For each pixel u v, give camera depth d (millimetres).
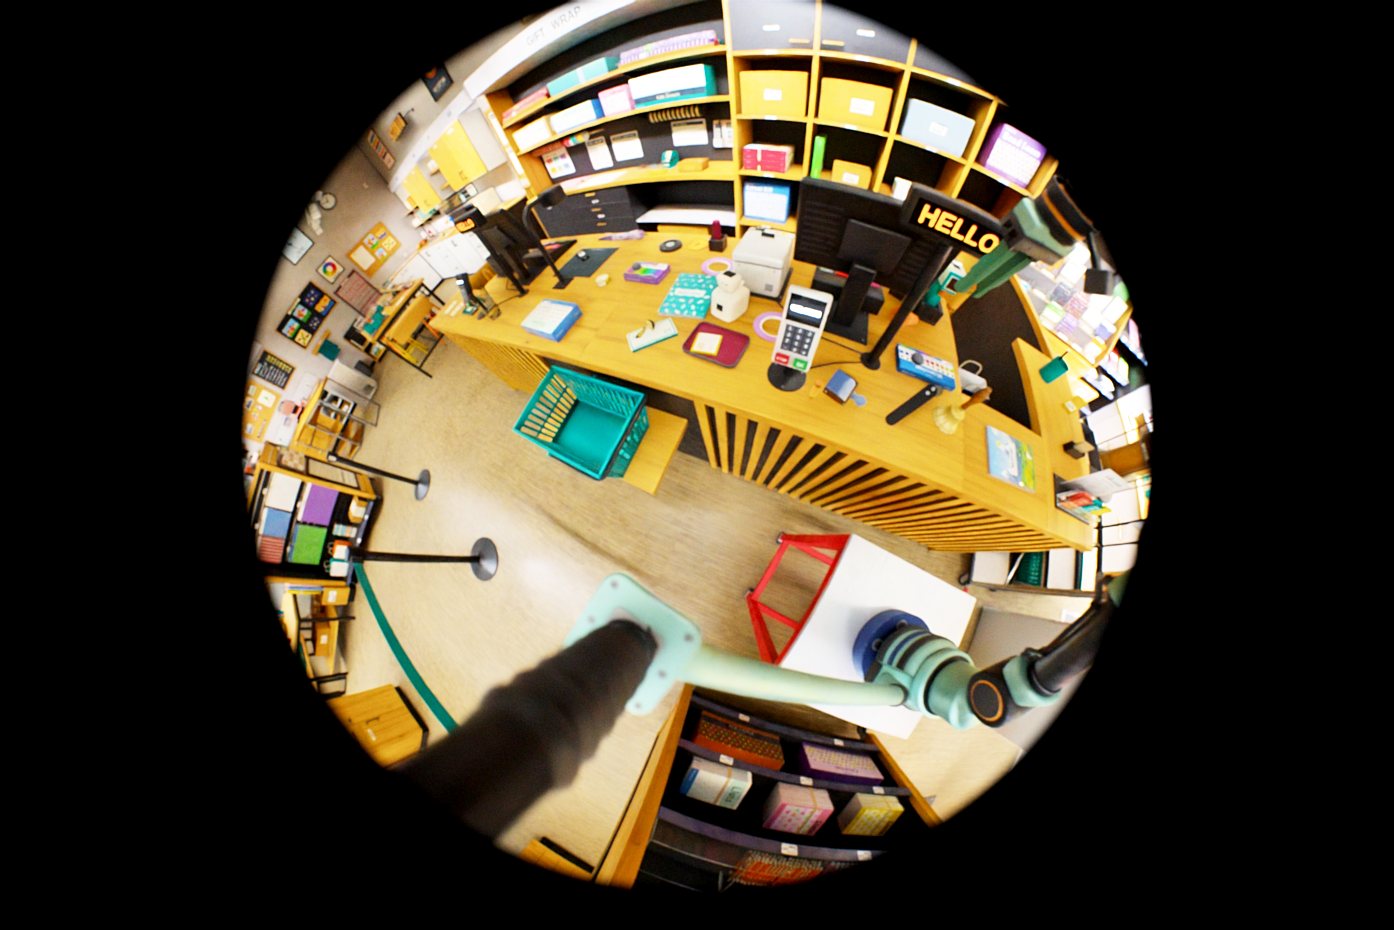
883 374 562
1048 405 442
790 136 1097
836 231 421
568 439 938
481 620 1254
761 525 1324
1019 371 539
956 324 1300
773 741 668
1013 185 471
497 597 1312
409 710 873
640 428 839
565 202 1826
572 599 1280
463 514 1570
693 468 1490
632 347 669
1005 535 514
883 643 329
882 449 496
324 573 1093
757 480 1206
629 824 273
